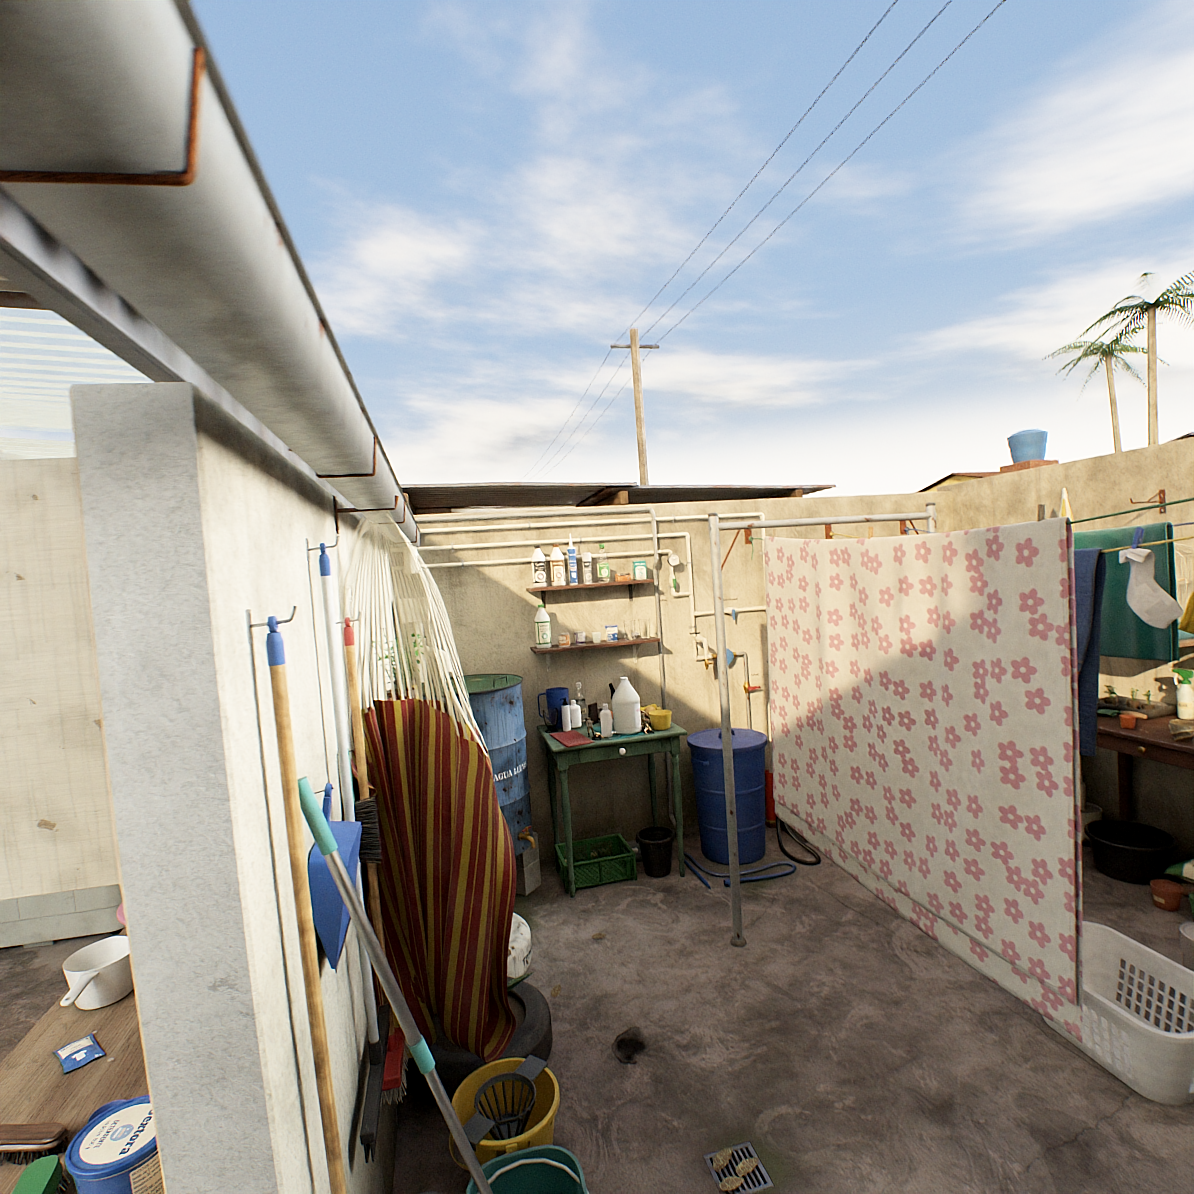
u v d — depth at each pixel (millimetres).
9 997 2708
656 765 3974
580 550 3829
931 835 1812
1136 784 3321
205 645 811
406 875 1849
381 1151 1630
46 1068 1252
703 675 4031
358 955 1589
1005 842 1556
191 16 328
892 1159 1722
